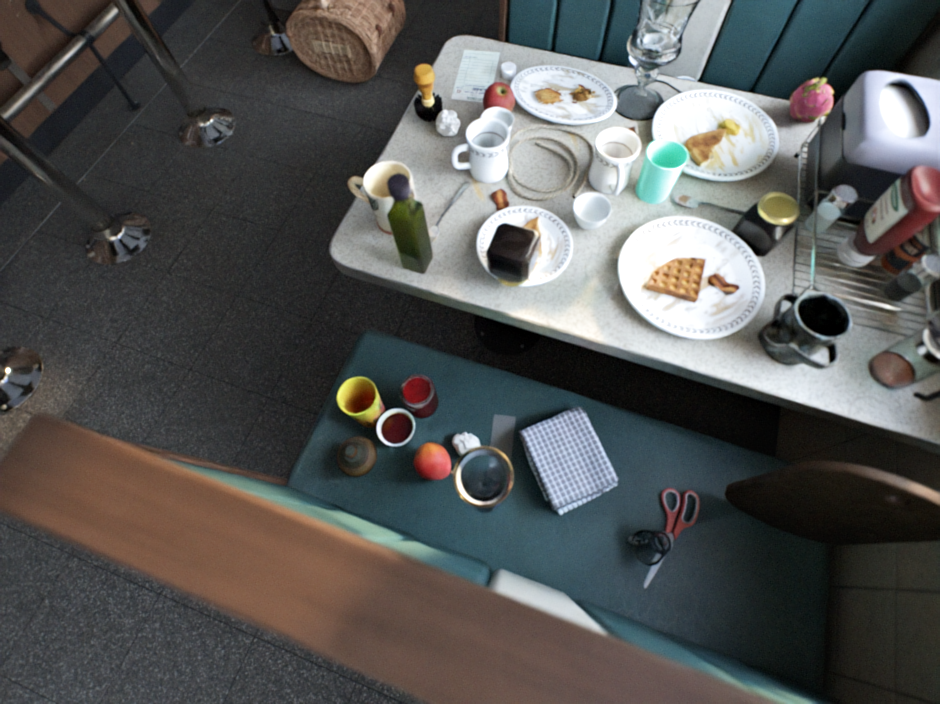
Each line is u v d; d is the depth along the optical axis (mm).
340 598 424
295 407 1599
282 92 2227
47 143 2075
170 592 1378
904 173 789
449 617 416
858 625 900
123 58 2269
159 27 2388
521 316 873
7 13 1798
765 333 779
